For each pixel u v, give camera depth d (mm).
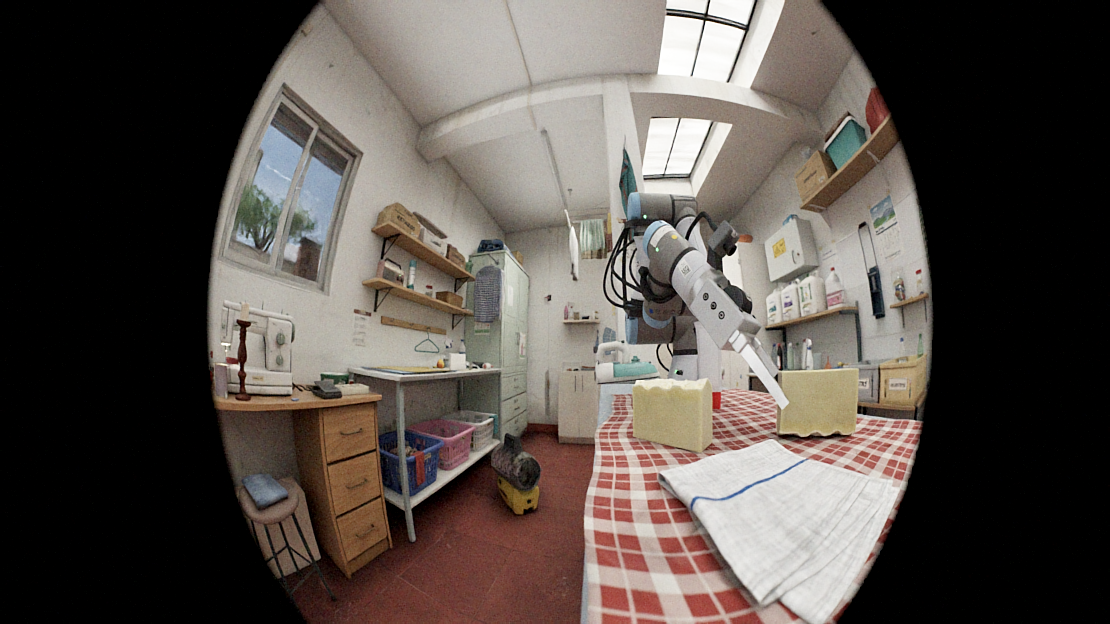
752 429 214
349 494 632
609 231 2389
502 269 2474
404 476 924
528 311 3401
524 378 3062
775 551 54
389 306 1428
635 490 141
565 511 1386
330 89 642
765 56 840
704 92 1180
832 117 816
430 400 1851
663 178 2745
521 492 1347
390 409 1381
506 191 2638
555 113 1452
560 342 3269
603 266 3300
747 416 265
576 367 2917
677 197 469
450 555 875
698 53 1201
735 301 228
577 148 2042
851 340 1005
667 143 2237
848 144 654
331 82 628
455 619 536
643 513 114
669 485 136
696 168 2445
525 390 3083
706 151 2106
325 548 508
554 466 2093
